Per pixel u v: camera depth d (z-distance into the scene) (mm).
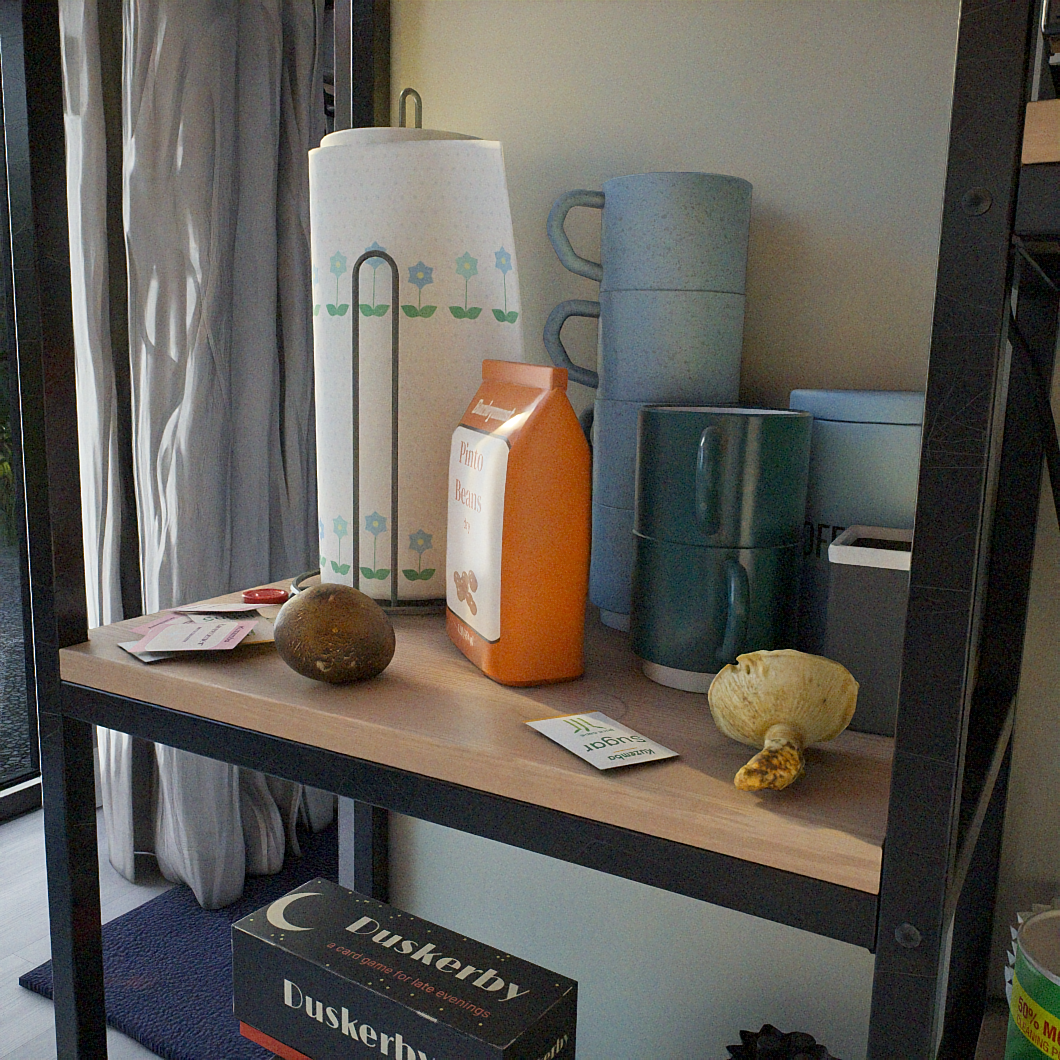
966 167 319
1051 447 559
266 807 1631
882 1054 370
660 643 519
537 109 718
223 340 1475
